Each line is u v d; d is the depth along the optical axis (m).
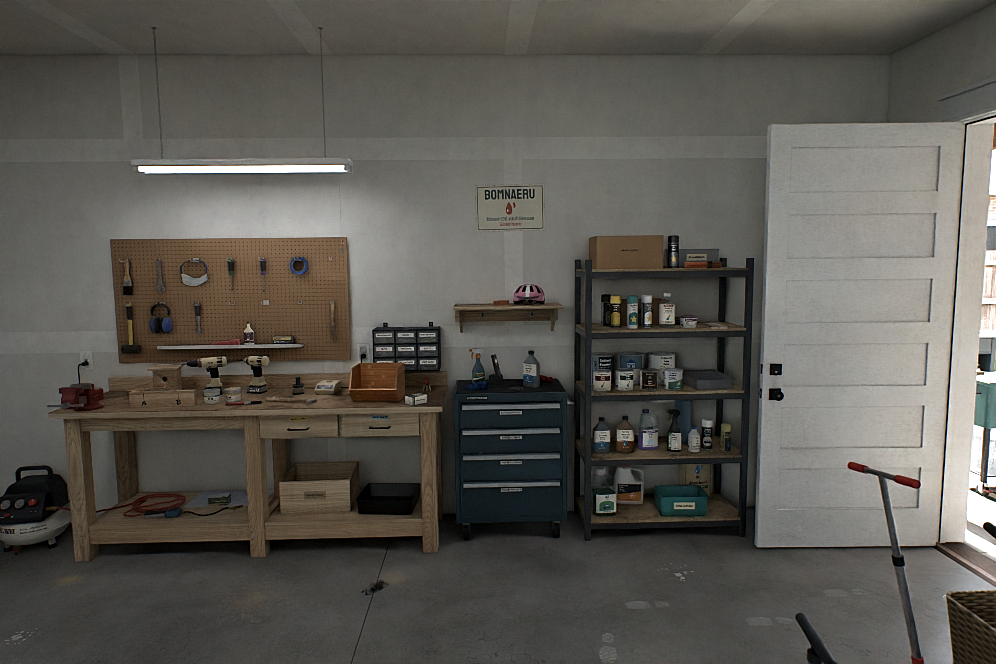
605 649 2.775
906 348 3.593
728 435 3.887
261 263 4.006
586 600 3.175
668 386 3.828
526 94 4.010
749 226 4.146
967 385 3.663
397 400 3.697
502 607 3.119
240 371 4.132
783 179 3.483
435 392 3.928
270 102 3.963
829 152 3.479
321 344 4.107
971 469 4.607
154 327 3.979
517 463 3.779
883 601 3.137
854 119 4.097
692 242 4.144
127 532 3.647
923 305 3.567
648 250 3.737
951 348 3.631
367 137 4.005
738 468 4.316
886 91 4.085
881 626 2.926
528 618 3.021
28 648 2.827
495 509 3.805
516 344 4.175
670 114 4.054
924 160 3.483
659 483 4.308
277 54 3.925
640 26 3.517
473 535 3.938
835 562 3.542
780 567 3.491
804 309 3.570
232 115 3.963
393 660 2.714
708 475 4.152
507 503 3.804
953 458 3.707
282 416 3.592
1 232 3.990
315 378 4.113
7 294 4.031
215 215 4.023
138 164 3.473
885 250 3.535
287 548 3.787
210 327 4.071
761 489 3.668
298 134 3.989
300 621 3.016
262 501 3.646
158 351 4.076
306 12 3.269
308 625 2.982
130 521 3.700
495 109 4.014
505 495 3.798
